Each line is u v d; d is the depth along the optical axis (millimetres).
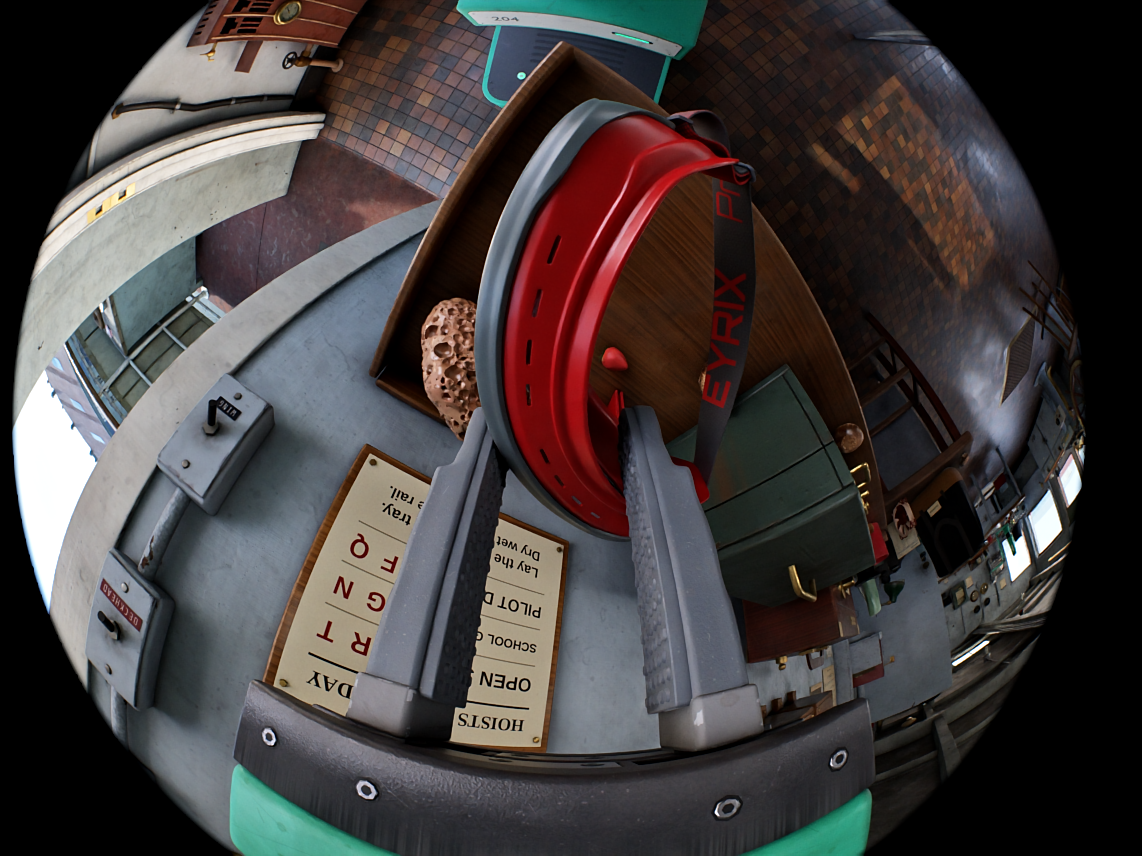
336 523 238
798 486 227
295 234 1072
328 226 1060
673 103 672
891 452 968
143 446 129
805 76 423
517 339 75
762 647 412
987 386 884
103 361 551
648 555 70
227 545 167
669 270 256
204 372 203
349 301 386
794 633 378
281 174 794
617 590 405
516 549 341
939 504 530
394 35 491
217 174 468
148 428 138
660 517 74
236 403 197
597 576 399
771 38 358
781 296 249
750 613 475
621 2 145
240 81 259
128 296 565
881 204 647
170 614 93
